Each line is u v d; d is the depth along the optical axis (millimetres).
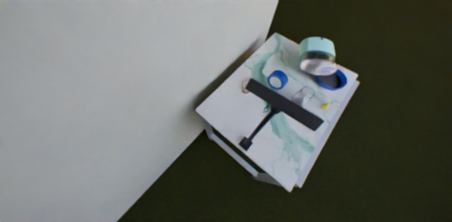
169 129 952
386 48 2159
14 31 280
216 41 760
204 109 832
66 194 612
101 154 615
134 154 810
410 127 1650
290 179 684
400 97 1811
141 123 690
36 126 387
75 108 425
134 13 392
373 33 2294
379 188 1387
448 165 1496
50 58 328
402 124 1663
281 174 692
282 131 784
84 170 601
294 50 1046
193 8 525
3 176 412
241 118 812
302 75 950
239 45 1004
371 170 1450
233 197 1322
